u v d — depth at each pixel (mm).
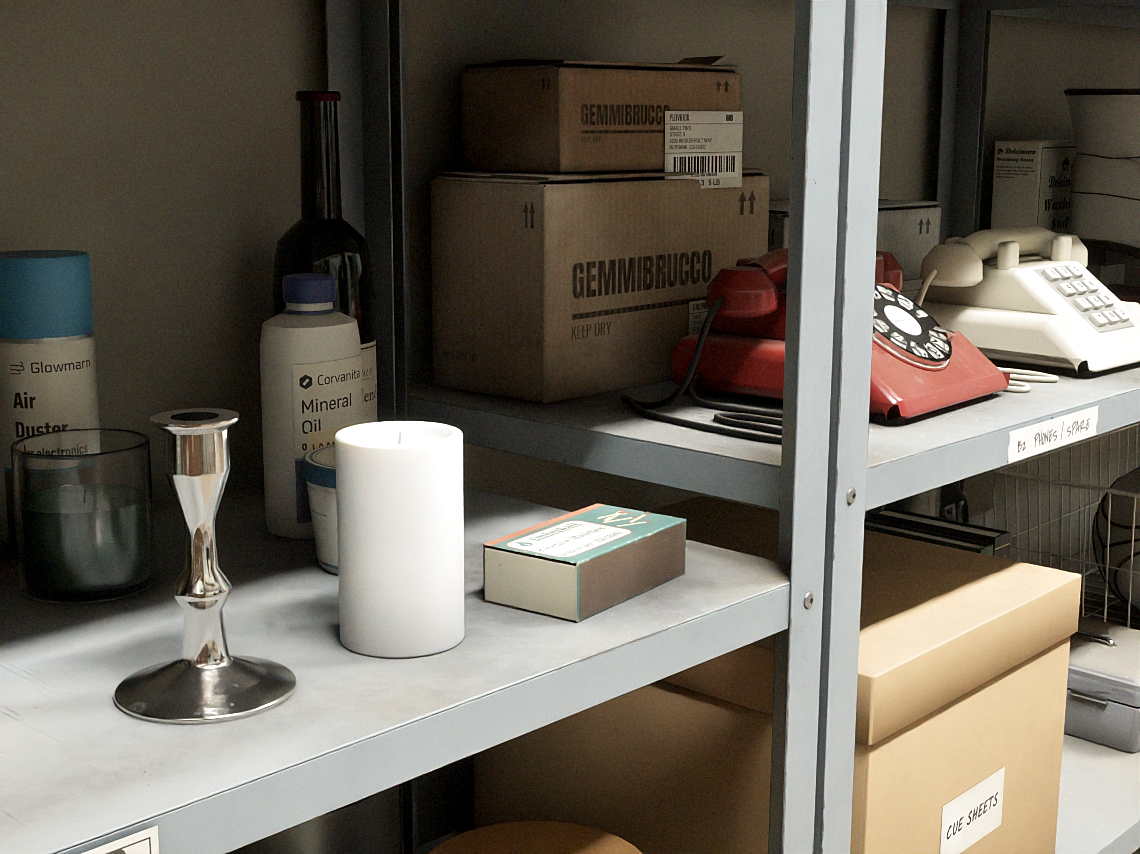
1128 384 1322
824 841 1027
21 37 1035
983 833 1222
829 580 992
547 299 1199
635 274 1274
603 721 1234
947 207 1907
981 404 1227
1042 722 1279
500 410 1192
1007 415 1182
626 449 1100
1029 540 2080
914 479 1052
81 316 982
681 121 1296
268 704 747
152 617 885
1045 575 1285
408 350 1295
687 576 969
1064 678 1300
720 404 1195
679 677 1167
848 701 1025
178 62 1124
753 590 940
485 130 1265
